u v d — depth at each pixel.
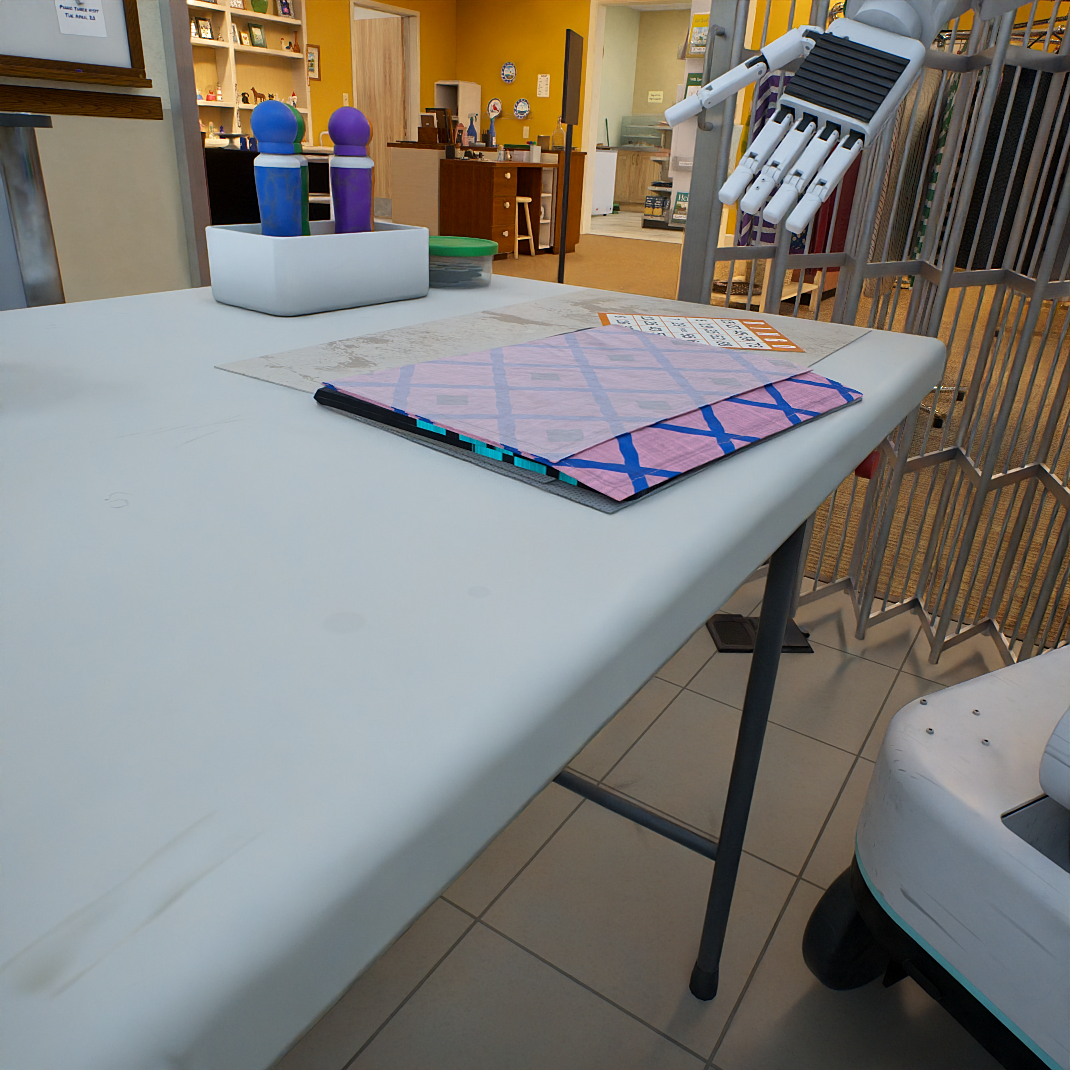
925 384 0.649
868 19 0.651
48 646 0.231
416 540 0.303
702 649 1.622
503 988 0.952
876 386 0.543
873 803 0.813
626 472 0.355
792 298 5.522
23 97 2.120
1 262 0.698
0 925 0.150
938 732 0.800
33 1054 0.130
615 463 0.361
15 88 2.100
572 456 0.361
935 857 0.725
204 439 0.391
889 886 0.778
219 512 0.317
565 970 0.977
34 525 0.300
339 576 0.275
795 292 4.895
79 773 0.187
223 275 0.679
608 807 0.945
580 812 1.210
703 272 1.727
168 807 0.178
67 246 2.310
